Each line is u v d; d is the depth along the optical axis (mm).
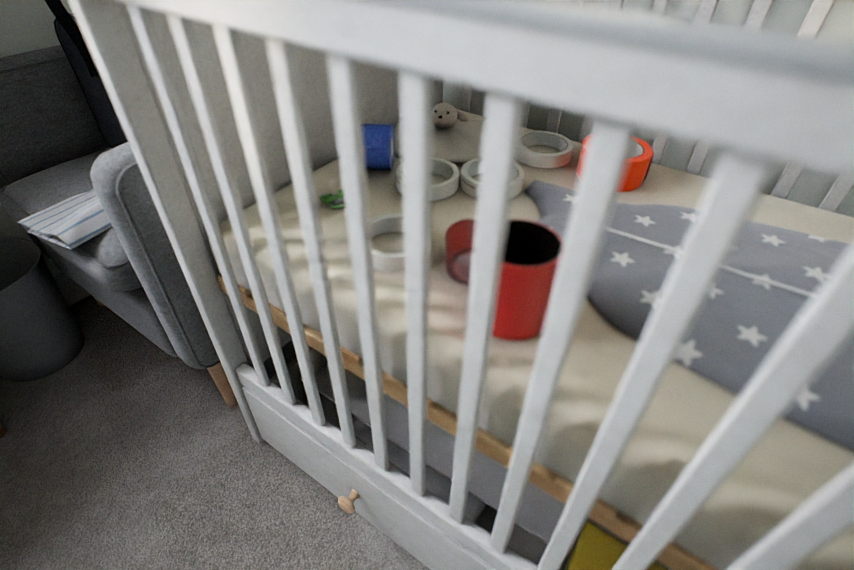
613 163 265
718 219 248
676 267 277
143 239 726
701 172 872
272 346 713
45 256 1254
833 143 200
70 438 1035
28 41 1059
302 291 615
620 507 468
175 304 818
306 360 669
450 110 828
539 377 399
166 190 629
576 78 246
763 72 201
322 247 497
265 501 935
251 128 449
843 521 302
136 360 1196
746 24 679
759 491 395
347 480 821
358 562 854
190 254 697
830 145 201
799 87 197
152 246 739
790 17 692
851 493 288
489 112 293
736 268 572
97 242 843
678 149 874
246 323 732
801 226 678
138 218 704
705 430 436
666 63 219
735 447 320
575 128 966
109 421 1066
